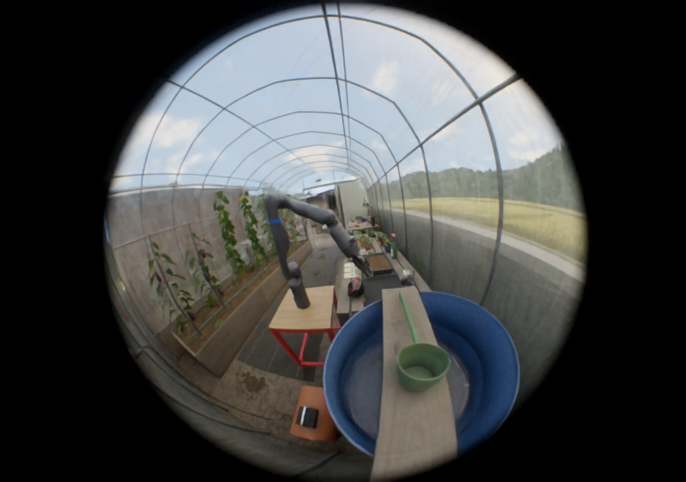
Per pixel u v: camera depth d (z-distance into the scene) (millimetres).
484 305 386
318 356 991
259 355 945
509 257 262
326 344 1129
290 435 248
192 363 521
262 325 1388
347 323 415
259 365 827
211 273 2168
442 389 129
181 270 1581
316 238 5955
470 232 488
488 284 315
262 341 1135
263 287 1755
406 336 303
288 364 889
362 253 1418
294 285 765
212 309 1149
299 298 790
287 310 814
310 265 3159
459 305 382
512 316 212
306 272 2820
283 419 367
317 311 789
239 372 688
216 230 2803
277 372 789
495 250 282
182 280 1563
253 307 1445
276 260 2775
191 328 743
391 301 460
